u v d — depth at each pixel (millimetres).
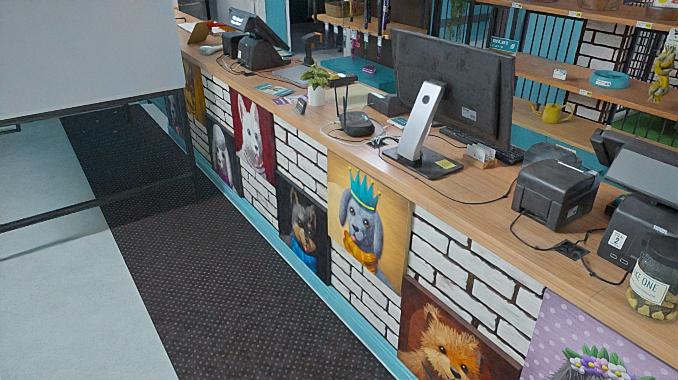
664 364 1013
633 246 1152
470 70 1487
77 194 3381
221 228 3004
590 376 1181
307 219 2323
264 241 2883
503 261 1350
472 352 1543
